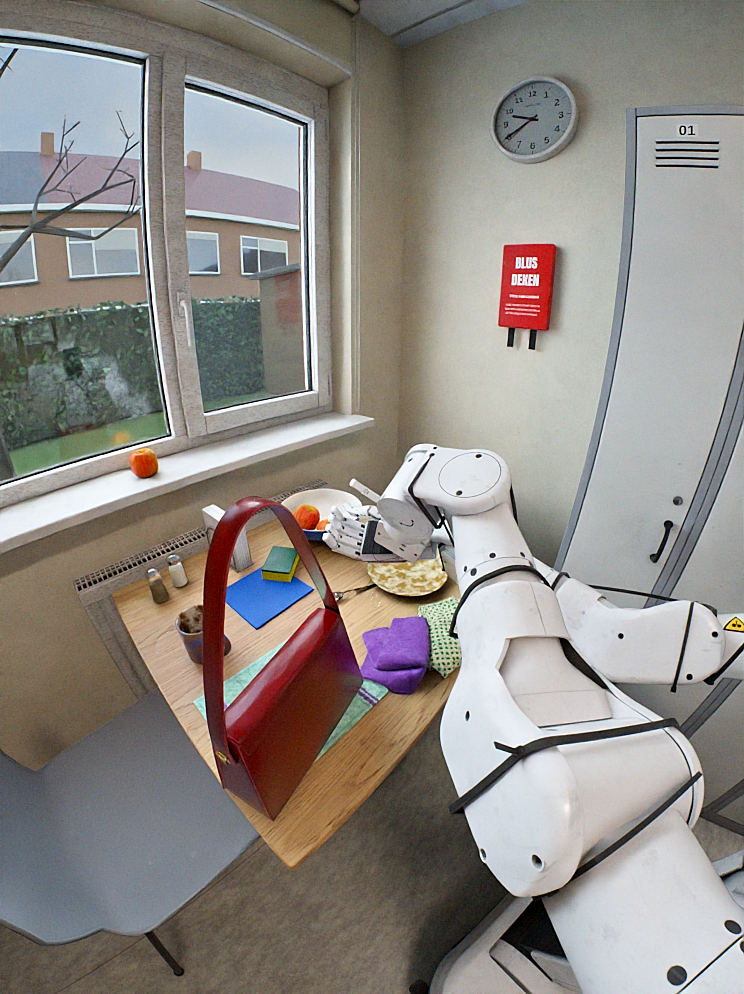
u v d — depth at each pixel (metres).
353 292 1.235
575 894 0.098
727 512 0.551
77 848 0.419
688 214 0.443
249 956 0.494
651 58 0.535
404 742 0.476
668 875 0.084
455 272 1.243
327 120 0.969
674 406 0.580
